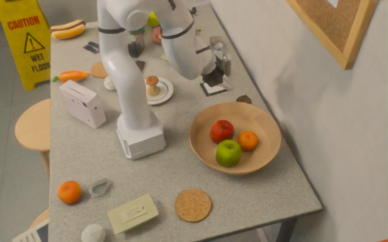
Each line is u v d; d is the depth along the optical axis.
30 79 2.397
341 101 0.830
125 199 1.023
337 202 0.943
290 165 1.087
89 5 2.638
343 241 0.956
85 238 0.912
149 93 1.292
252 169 1.048
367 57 0.712
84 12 2.666
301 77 0.994
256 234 1.719
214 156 1.103
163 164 1.100
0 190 1.918
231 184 1.047
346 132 0.836
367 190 0.803
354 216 0.878
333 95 0.857
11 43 2.256
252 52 1.327
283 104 1.149
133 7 0.821
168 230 0.957
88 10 2.663
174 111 1.249
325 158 0.956
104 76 1.373
